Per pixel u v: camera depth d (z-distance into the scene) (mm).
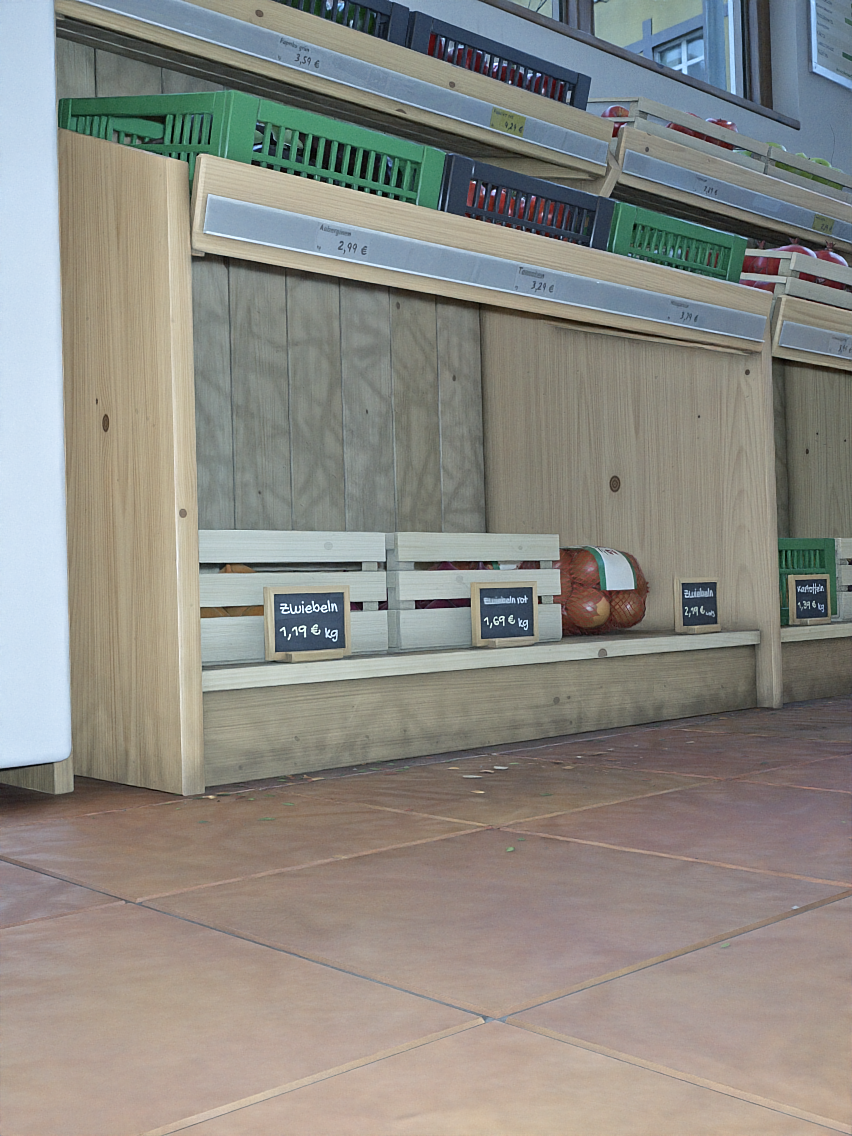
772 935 709
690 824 1044
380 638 1562
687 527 2094
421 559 1613
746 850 935
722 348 2007
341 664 1433
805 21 3300
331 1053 546
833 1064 517
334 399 2201
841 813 1074
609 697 1758
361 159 1430
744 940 700
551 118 2096
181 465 1279
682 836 994
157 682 1303
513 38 2555
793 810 1094
